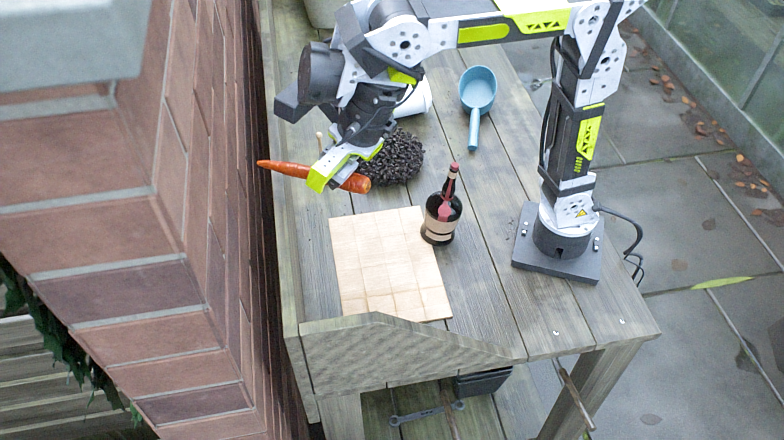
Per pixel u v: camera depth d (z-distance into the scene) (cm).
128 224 41.1
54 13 27.4
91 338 50.8
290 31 143.6
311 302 91.5
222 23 90.8
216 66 79.0
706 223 213.4
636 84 269.9
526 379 142.2
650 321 88.8
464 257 97.1
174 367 57.3
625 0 60.8
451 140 116.5
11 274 45.1
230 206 71.6
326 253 97.9
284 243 77.7
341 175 70.3
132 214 40.5
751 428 163.8
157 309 49.5
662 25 280.1
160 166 42.2
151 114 41.5
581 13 60.3
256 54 156.4
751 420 165.3
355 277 94.0
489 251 98.2
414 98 115.5
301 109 66.6
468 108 118.8
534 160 112.5
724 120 246.6
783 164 219.0
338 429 94.7
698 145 241.9
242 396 64.8
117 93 34.9
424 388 140.9
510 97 125.5
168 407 63.4
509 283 93.6
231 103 87.1
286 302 71.6
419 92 115.2
